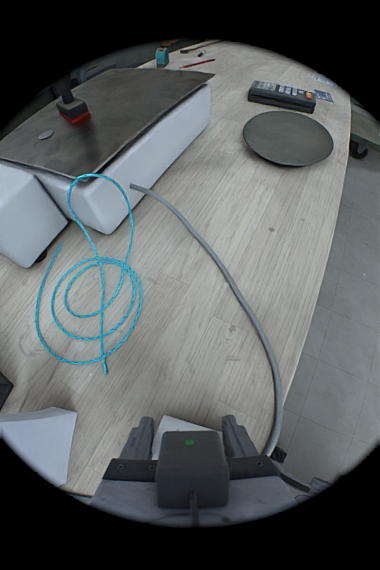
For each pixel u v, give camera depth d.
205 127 0.413
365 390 0.990
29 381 0.233
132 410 0.218
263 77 0.587
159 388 0.228
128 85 0.328
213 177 0.368
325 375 1.040
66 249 0.314
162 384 0.229
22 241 0.258
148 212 0.338
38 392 0.227
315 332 1.139
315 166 0.376
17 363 0.242
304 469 0.858
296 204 0.334
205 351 0.243
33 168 0.260
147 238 0.315
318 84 0.582
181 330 0.254
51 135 0.265
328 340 1.116
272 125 0.435
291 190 0.348
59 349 0.249
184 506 0.077
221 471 0.081
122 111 0.280
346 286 1.247
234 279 0.280
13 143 0.271
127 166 0.270
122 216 0.306
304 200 0.337
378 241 1.383
